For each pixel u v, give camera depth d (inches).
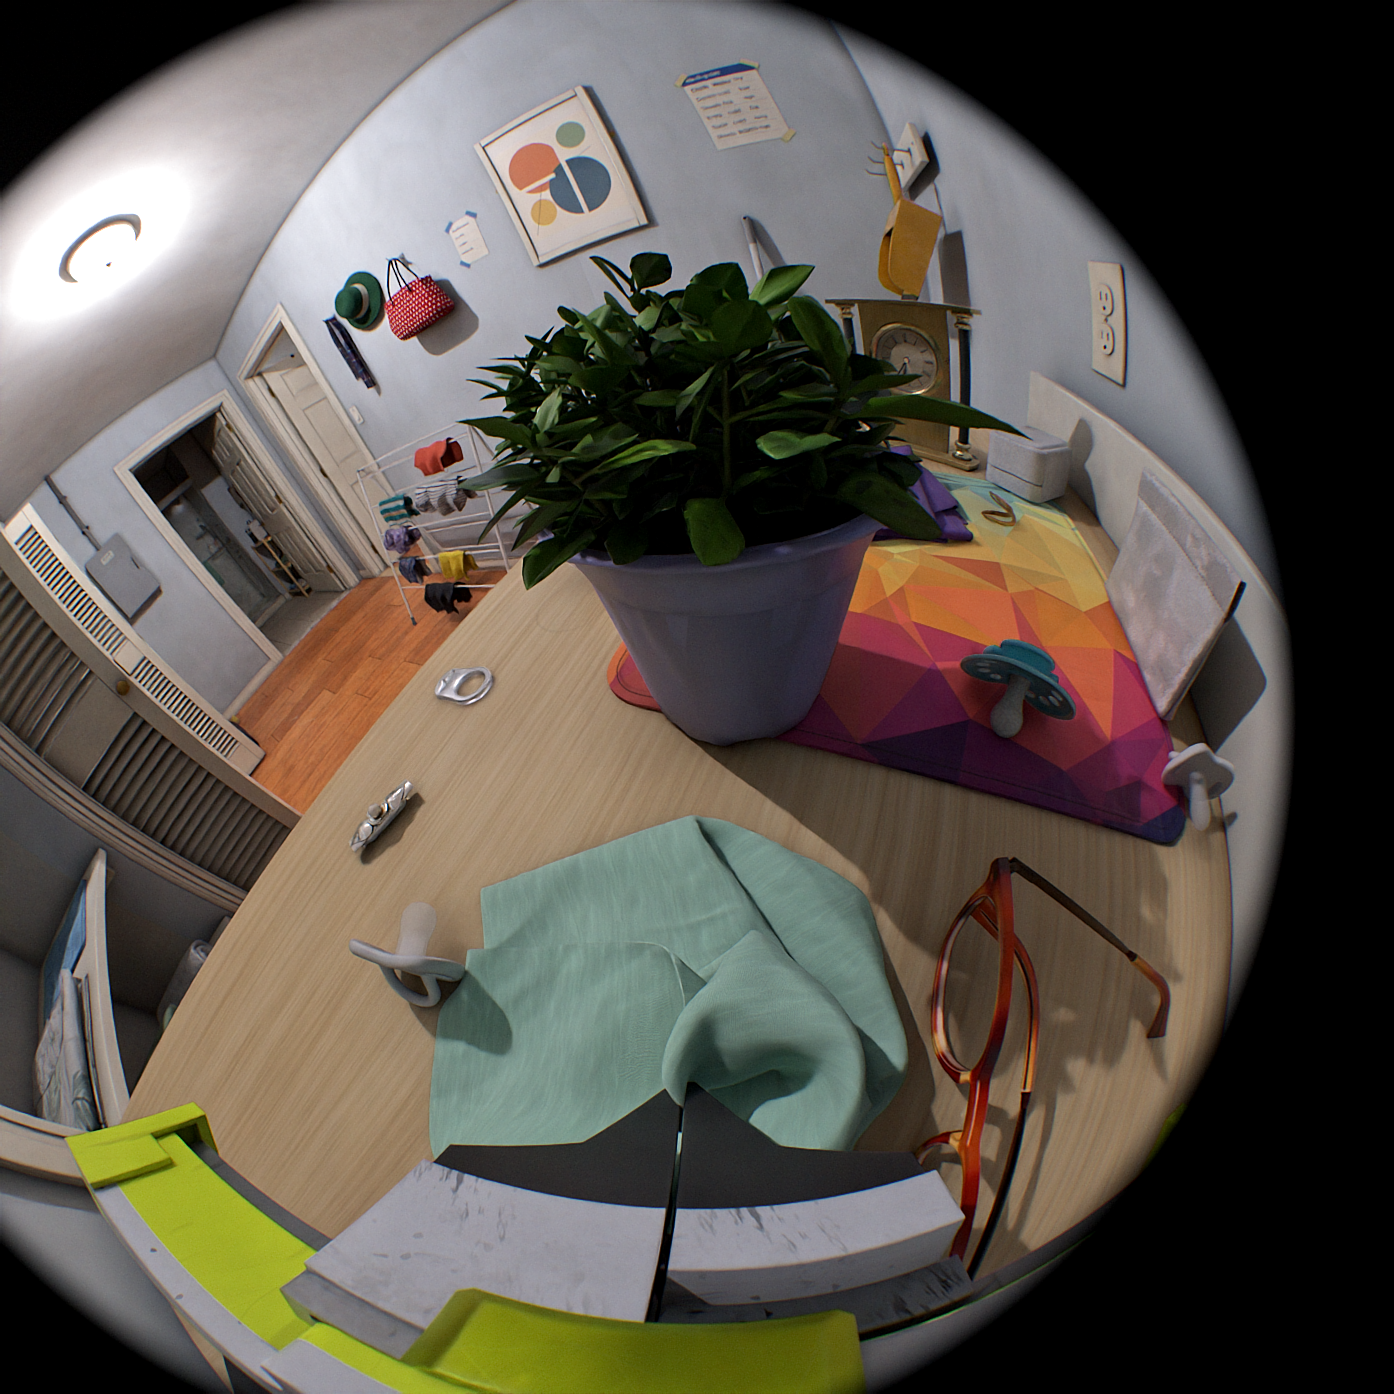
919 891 4.07
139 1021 21.71
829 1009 2.69
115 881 22.37
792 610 3.99
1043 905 2.82
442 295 42.96
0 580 15.07
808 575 3.56
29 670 18.57
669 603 4.32
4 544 13.91
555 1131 3.35
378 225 35.06
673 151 16.91
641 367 3.35
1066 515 5.61
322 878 8.44
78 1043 7.88
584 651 9.90
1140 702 2.69
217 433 94.85
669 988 4.15
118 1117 6.09
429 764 9.46
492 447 68.57
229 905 31.80
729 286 1.98
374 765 10.24
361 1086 5.06
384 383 65.29
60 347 21.05
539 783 7.94
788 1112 2.58
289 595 176.42
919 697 5.61
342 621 120.13
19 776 15.50
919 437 10.04
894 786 5.11
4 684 16.60
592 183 23.60
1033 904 2.94
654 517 5.00
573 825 7.08
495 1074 4.68
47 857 17.30
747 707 5.59
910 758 5.13
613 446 2.58
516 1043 4.92
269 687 113.72
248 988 7.06
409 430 73.72
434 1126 4.29
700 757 6.95
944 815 4.45
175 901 27.00
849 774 5.59
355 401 72.39
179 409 73.17
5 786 14.35
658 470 3.71
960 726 4.94
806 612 4.06
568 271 35.97
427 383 61.74
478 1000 5.38
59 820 18.35
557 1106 3.76
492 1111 3.93
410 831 8.38
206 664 103.36
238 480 115.20
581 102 13.17
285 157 17.52
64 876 18.48
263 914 8.37
